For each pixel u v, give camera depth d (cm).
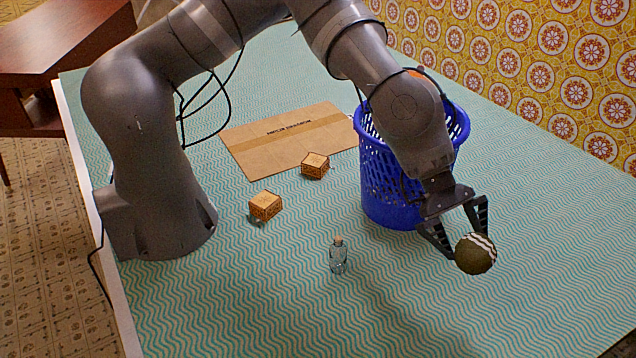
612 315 90.7
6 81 205.1
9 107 216.0
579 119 132.4
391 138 81.0
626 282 96.9
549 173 126.5
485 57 154.6
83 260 213.3
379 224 111.7
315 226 112.1
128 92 81.9
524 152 134.6
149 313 93.3
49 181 261.2
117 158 88.0
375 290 96.5
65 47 224.2
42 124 227.1
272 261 103.5
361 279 98.9
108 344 178.6
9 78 204.0
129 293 97.4
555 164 129.7
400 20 186.4
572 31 125.4
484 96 160.8
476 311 91.9
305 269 101.4
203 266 102.8
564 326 88.9
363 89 78.6
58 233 227.8
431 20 170.9
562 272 99.3
